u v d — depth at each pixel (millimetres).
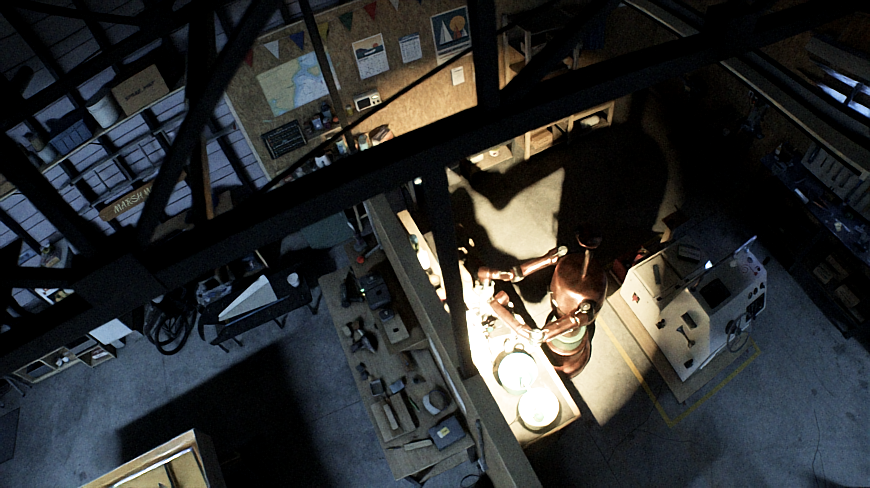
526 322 4279
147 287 858
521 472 1734
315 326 4609
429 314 2247
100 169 3763
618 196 4983
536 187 5243
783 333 3622
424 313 2355
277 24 3631
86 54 2950
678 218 3922
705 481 3048
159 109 3676
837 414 3040
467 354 1828
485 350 3237
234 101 3895
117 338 4566
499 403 2989
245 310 4461
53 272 757
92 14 1625
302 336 4561
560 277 2916
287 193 909
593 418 3625
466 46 4494
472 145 970
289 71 3923
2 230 3560
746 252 3075
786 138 3945
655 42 5405
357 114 4453
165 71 3308
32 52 2698
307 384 4239
